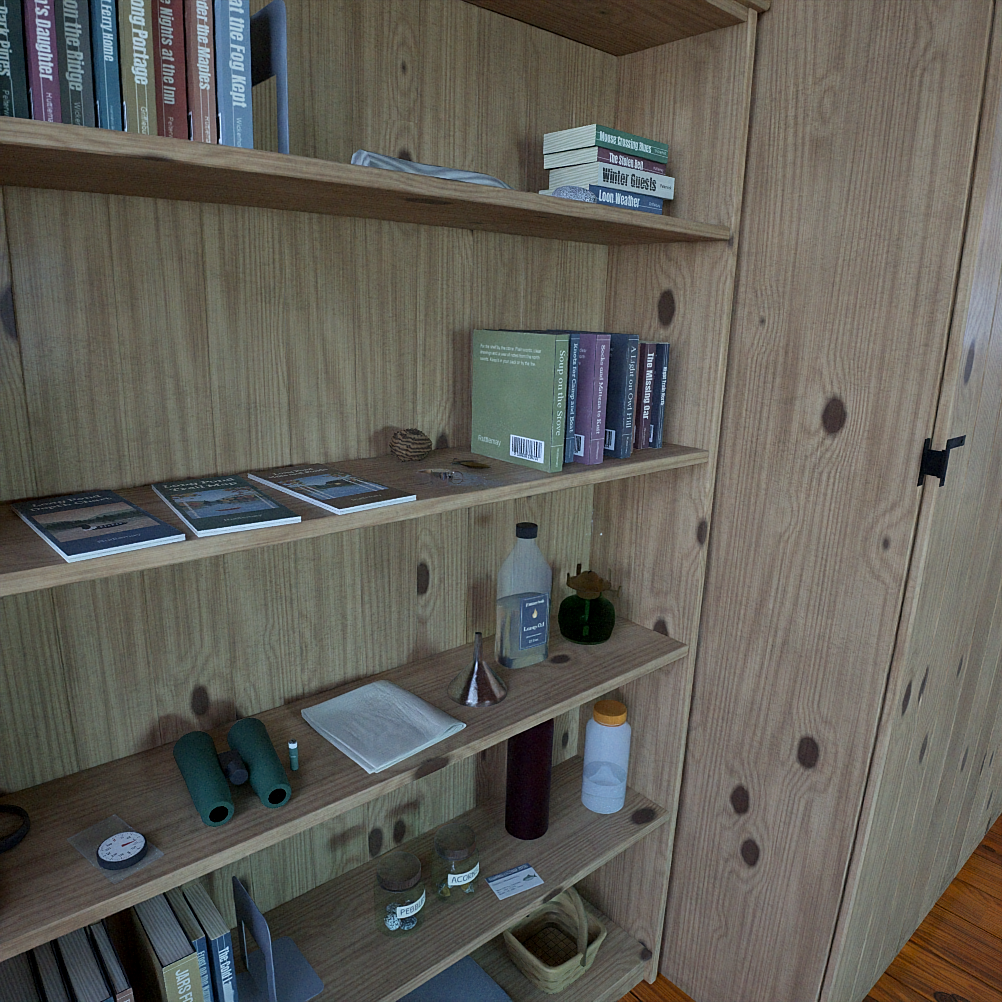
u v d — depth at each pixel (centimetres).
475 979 133.0
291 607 107.2
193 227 87.1
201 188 76.3
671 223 105.4
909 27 94.3
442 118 105.9
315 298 99.4
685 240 118.8
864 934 130.7
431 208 89.6
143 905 92.5
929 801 139.4
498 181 93.6
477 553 129.1
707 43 112.7
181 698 99.0
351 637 115.4
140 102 63.9
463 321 116.4
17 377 78.5
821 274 109.1
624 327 134.1
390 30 97.7
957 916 172.6
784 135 109.9
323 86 93.5
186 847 79.6
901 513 105.5
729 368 123.5
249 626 103.4
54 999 78.4
